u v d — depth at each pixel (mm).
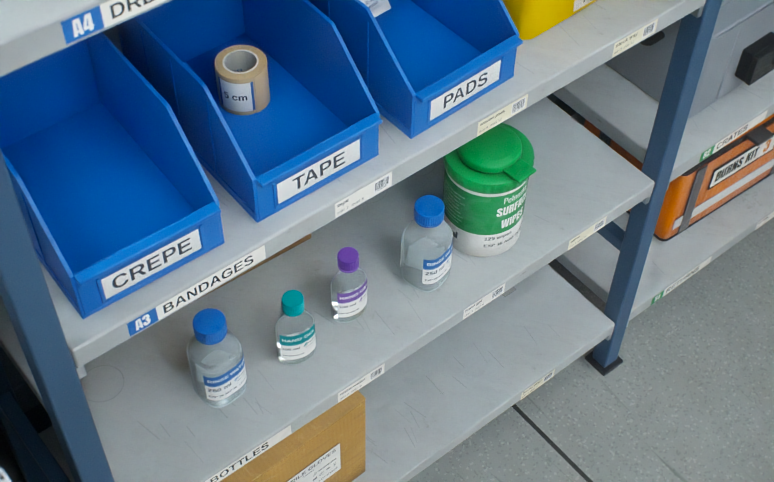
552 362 1828
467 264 1518
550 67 1264
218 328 1279
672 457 1879
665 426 1917
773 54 1704
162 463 1320
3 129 1149
